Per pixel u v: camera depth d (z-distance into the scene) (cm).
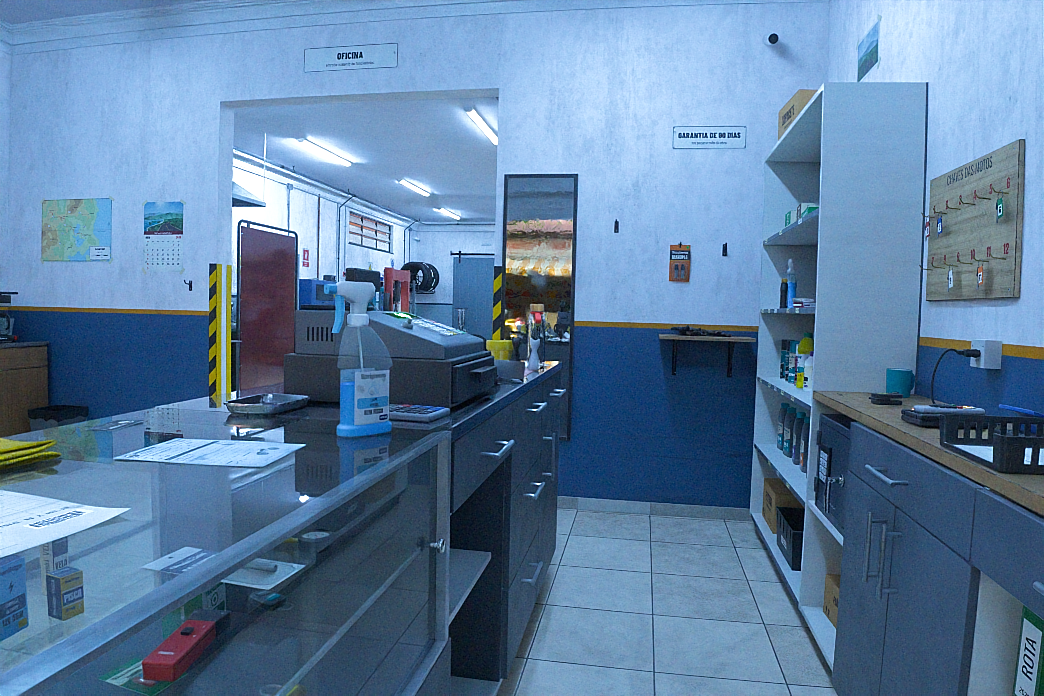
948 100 200.0
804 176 329.5
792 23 342.5
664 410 363.3
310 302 864.4
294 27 390.6
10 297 407.4
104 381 424.8
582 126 364.1
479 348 163.8
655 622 237.1
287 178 903.6
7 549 52.1
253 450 92.6
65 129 422.3
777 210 332.5
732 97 349.7
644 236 361.0
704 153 353.5
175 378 415.2
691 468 362.1
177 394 415.4
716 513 360.3
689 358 359.7
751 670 204.4
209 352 409.7
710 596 260.1
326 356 138.4
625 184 361.5
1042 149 149.4
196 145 405.5
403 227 1354.6
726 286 354.7
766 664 208.1
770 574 283.2
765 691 192.4
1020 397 156.8
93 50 416.2
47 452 82.5
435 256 1432.9
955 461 119.9
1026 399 154.2
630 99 358.9
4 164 428.5
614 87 360.1
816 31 340.6
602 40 360.0
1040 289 149.8
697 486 362.0
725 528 345.1
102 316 422.9
